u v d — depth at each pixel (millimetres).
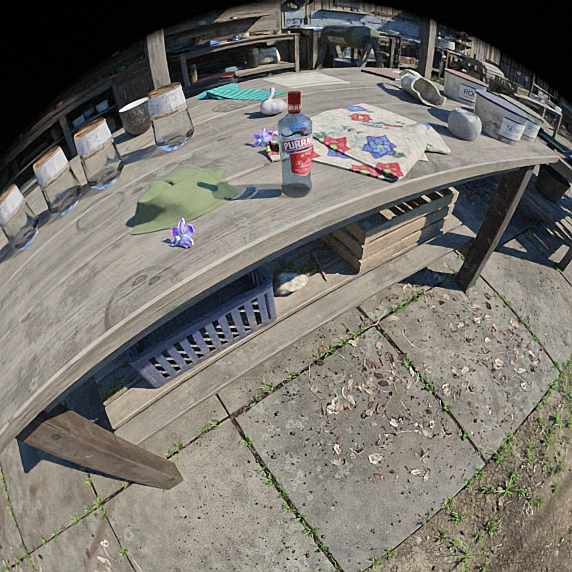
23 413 286
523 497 967
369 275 1004
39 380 293
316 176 405
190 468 1021
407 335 1198
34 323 324
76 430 485
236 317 822
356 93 585
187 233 343
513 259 1377
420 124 438
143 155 471
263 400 1109
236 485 1004
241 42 1643
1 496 918
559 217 1235
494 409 1089
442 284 1293
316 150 423
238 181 404
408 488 997
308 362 1158
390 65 2731
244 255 361
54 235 395
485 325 1221
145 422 831
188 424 1077
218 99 587
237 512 972
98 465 587
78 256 364
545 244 1450
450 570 890
